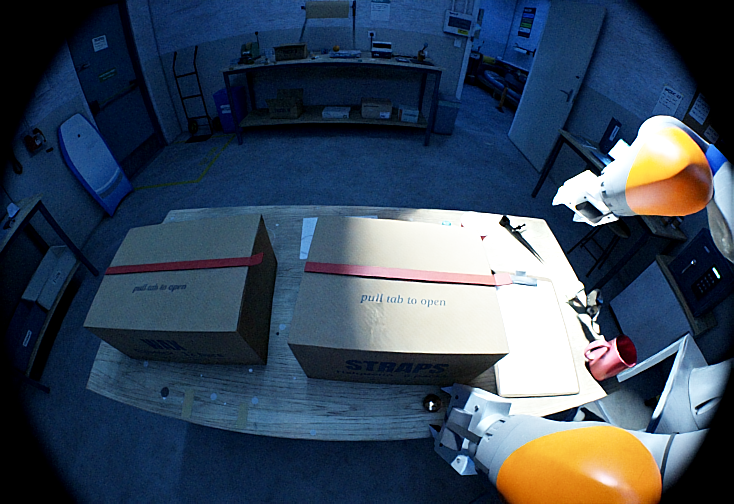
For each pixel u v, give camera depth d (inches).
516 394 16.95
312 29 86.93
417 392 17.26
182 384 15.95
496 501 32.61
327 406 16.34
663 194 8.20
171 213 27.73
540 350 19.19
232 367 17.37
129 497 25.63
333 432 15.27
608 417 33.72
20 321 31.88
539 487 5.37
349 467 37.11
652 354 40.42
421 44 93.25
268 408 15.85
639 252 58.66
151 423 36.36
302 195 81.04
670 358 42.81
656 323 40.61
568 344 19.50
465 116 144.72
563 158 94.07
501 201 86.70
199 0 66.23
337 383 17.41
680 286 34.23
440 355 12.40
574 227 82.13
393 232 17.20
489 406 10.97
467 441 10.94
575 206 16.57
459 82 106.40
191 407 15.02
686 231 39.91
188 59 87.67
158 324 12.64
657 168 7.99
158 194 81.02
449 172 95.82
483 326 13.18
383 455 38.69
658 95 39.78
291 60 78.39
